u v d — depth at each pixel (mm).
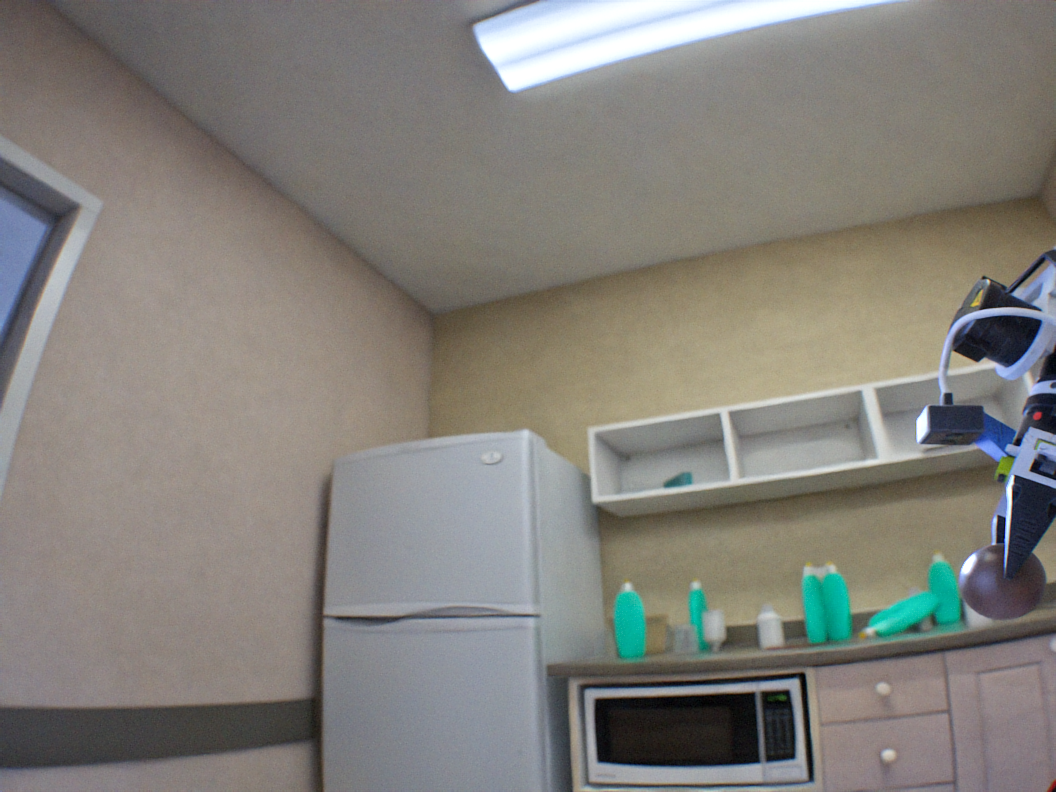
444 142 1874
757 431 2118
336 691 1608
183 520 1440
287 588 1722
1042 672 1077
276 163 1895
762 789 1200
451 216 2241
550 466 1848
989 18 1337
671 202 2203
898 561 1811
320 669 1750
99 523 1213
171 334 1516
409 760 1436
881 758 1133
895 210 2220
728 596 1970
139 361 1406
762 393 2208
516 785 1337
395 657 1572
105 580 1190
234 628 1499
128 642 1197
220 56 1451
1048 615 1102
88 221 1286
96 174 1326
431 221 2262
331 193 2068
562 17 1376
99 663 1111
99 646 1125
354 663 1616
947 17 1359
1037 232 2021
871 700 1197
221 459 1606
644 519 2183
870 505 1914
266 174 1940
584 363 2529
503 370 2660
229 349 1709
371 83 1618
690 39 1450
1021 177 1976
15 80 1089
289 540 1781
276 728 1502
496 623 1525
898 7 1351
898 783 1095
